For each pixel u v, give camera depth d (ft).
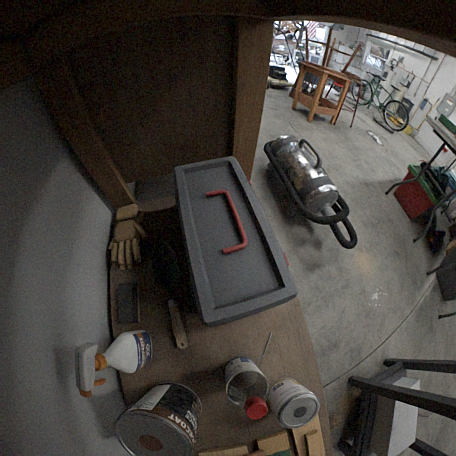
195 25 0.683
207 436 0.727
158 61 0.886
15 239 0.565
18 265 0.554
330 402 1.133
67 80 0.642
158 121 1.361
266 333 1.297
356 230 2.550
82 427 0.337
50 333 0.633
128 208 1.857
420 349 1.072
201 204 1.285
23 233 0.645
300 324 1.315
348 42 7.884
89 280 1.321
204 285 0.930
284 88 7.165
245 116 1.398
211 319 0.829
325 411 0.758
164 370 1.114
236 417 0.857
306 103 4.592
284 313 1.383
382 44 4.649
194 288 0.938
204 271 0.995
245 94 1.200
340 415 0.945
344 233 2.526
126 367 0.794
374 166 3.674
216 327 1.342
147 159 1.700
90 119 1.067
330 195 1.969
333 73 3.169
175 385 1.000
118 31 0.555
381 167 3.696
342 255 2.316
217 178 1.430
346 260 2.266
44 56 0.339
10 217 0.537
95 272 1.458
